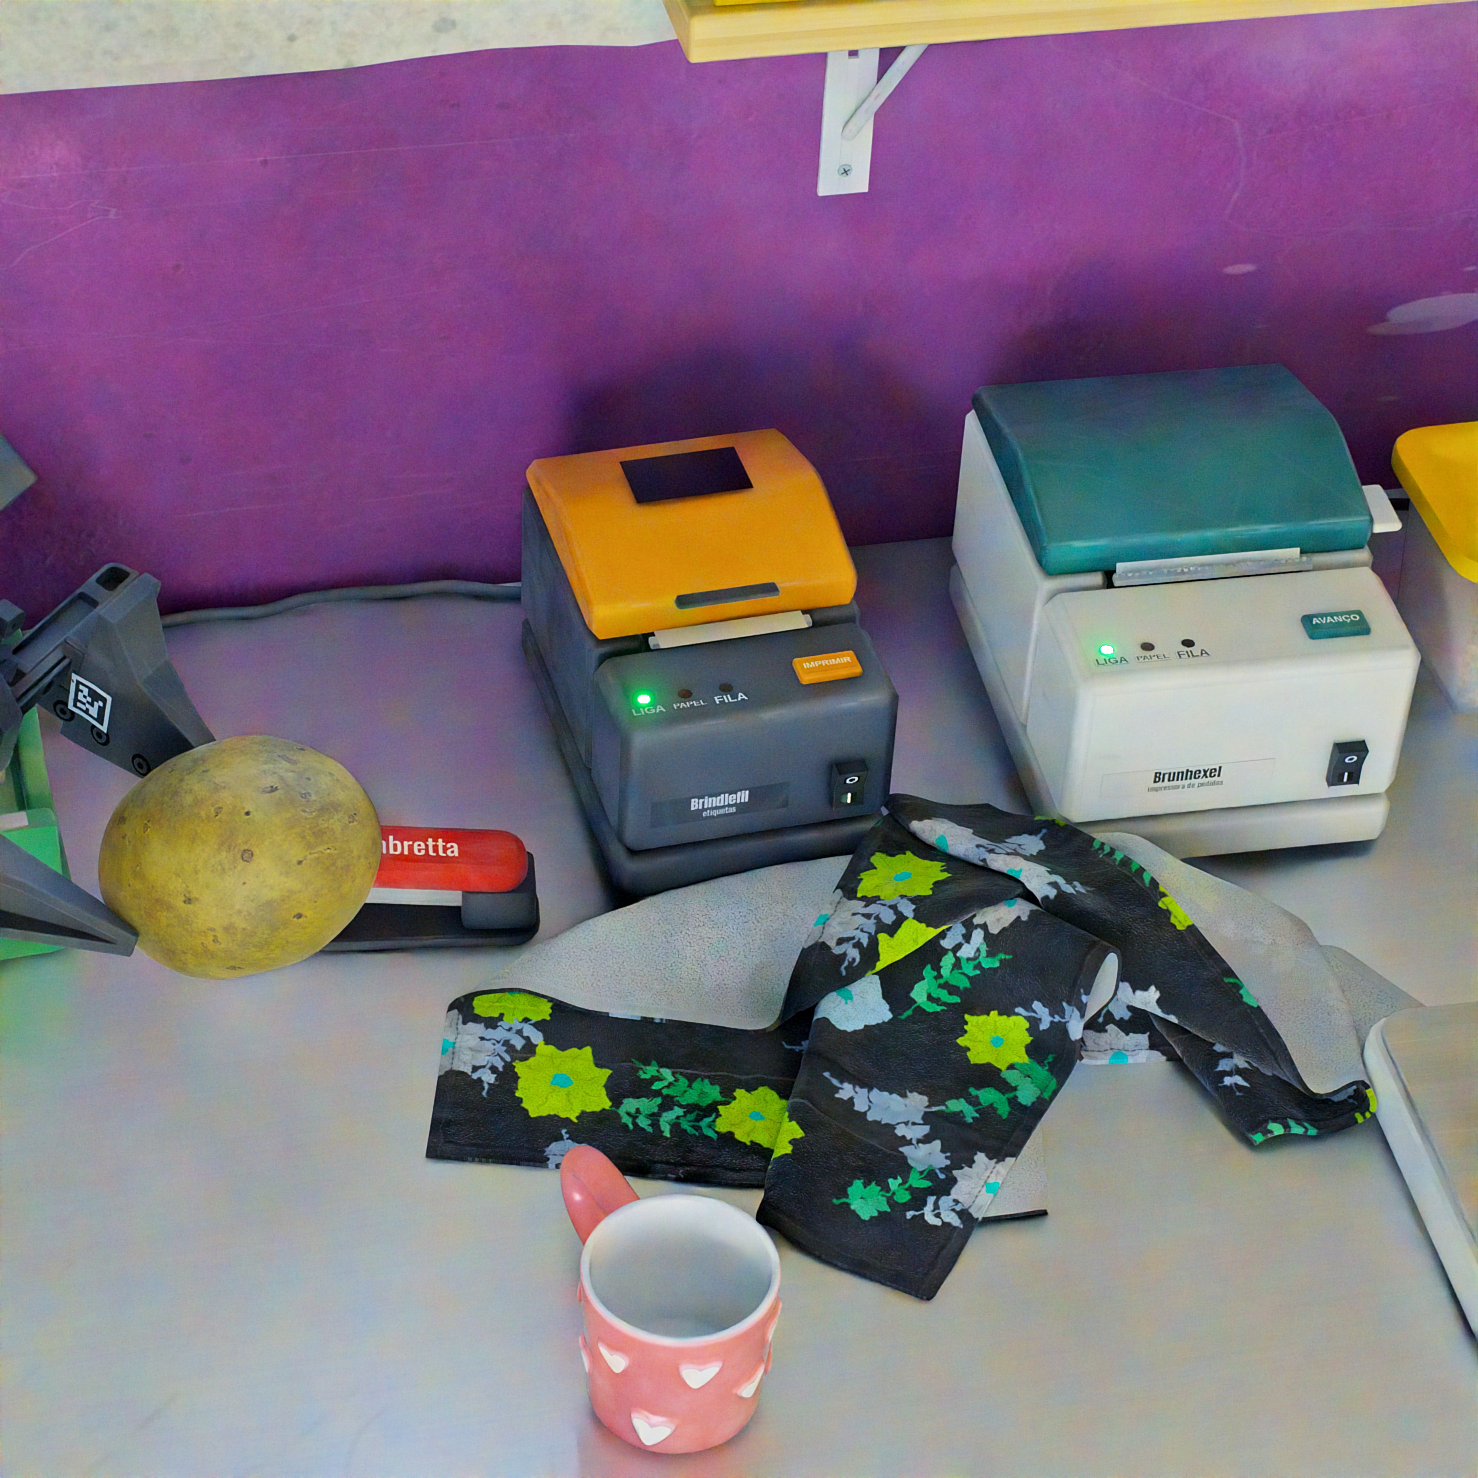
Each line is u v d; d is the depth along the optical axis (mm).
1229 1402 1361
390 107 1548
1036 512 1552
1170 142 1649
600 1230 1320
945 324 1686
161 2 1494
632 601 1518
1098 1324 1387
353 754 1615
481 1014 1493
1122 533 1547
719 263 1637
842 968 1489
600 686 1512
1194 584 1550
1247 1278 1407
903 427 1720
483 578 1722
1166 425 1587
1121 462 1570
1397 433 1790
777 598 1535
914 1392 1359
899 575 1728
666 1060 1479
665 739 1488
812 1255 1407
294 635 1675
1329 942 1551
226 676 1652
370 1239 1404
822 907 1522
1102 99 1626
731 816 1524
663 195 1607
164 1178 1423
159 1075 1464
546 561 1579
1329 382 1759
